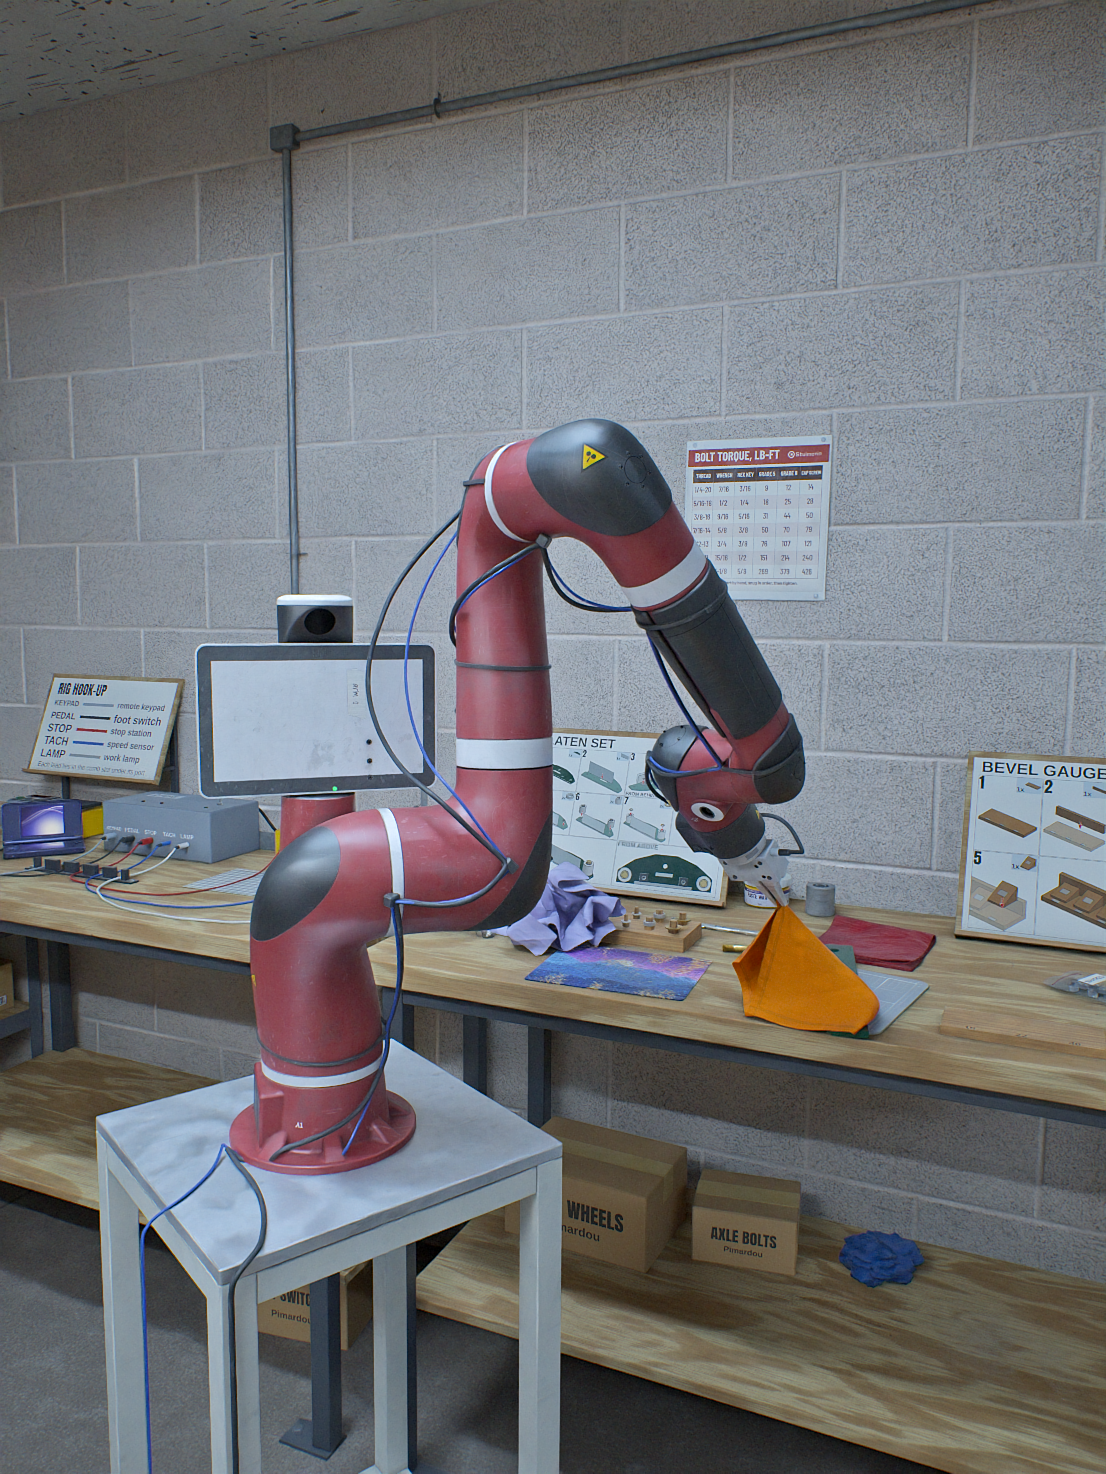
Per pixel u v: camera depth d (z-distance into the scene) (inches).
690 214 79.60
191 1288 92.02
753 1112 84.78
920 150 72.95
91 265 102.90
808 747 80.14
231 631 100.75
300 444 95.56
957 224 72.49
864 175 74.51
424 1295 72.23
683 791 51.85
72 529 107.34
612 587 85.04
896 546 76.17
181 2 84.56
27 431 108.40
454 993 64.13
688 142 79.13
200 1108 52.05
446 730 92.56
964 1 70.36
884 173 73.99
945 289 73.22
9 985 114.14
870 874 79.23
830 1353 66.89
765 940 58.91
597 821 83.59
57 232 104.21
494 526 45.05
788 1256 74.52
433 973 64.58
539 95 83.30
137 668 105.77
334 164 91.18
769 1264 74.94
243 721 45.71
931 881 77.54
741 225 78.20
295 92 92.00
